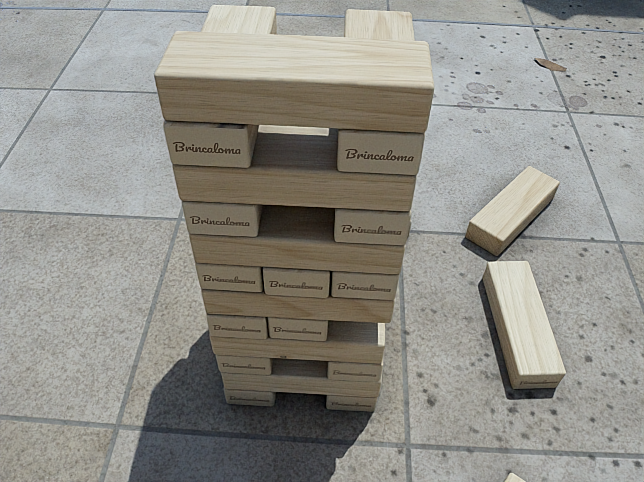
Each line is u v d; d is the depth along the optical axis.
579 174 1.163
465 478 0.753
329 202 0.516
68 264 0.988
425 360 0.872
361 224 0.533
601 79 1.403
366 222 0.531
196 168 0.496
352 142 0.465
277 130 0.528
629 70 1.435
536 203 1.040
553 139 1.238
